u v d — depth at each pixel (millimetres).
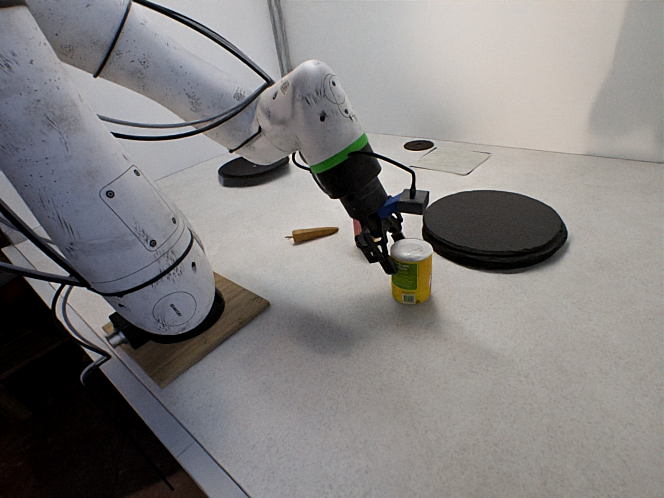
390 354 586
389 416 498
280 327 667
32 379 1739
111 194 349
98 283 387
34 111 298
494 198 897
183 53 502
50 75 305
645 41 936
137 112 1314
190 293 433
